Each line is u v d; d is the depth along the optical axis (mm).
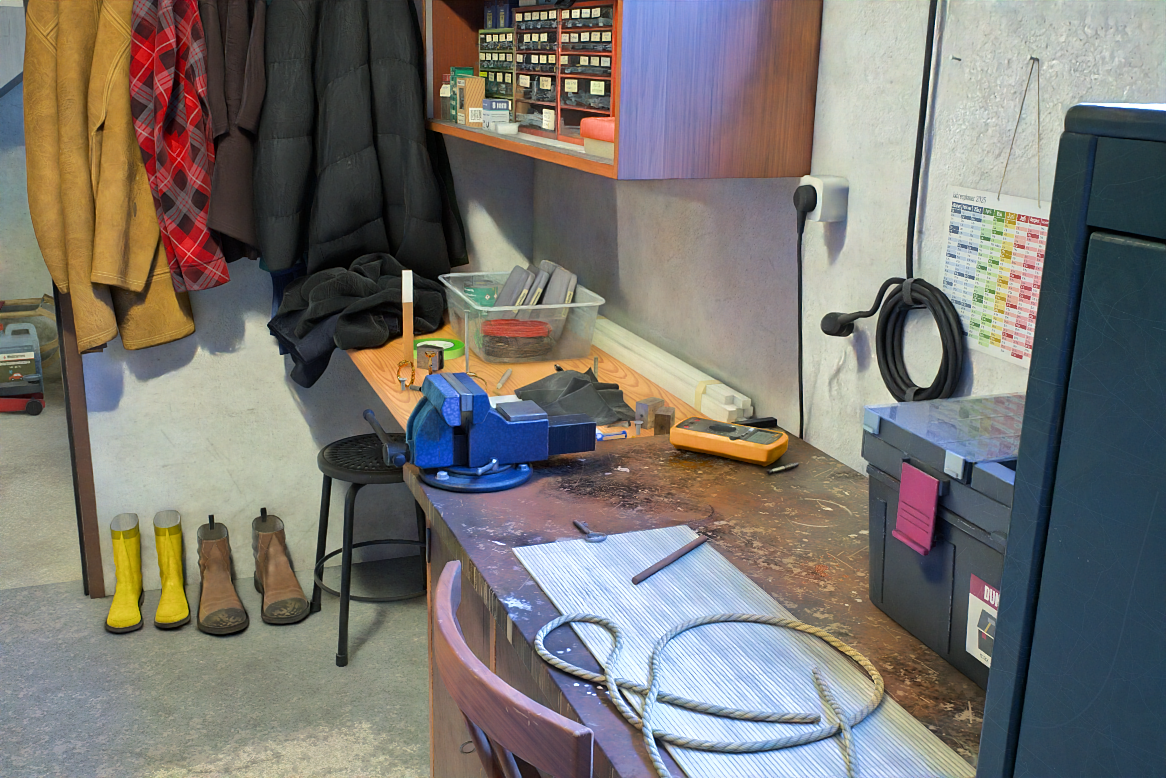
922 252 1584
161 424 2903
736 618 1261
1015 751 527
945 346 1510
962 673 1174
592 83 2014
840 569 1409
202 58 2554
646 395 2207
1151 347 434
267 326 2795
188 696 2514
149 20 2543
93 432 2849
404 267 2785
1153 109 429
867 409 1264
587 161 1817
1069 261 469
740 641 1221
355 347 2497
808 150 1814
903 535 1199
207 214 2633
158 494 2946
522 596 1318
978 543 1114
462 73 2653
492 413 1643
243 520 3044
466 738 1636
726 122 1751
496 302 2685
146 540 2966
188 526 2995
